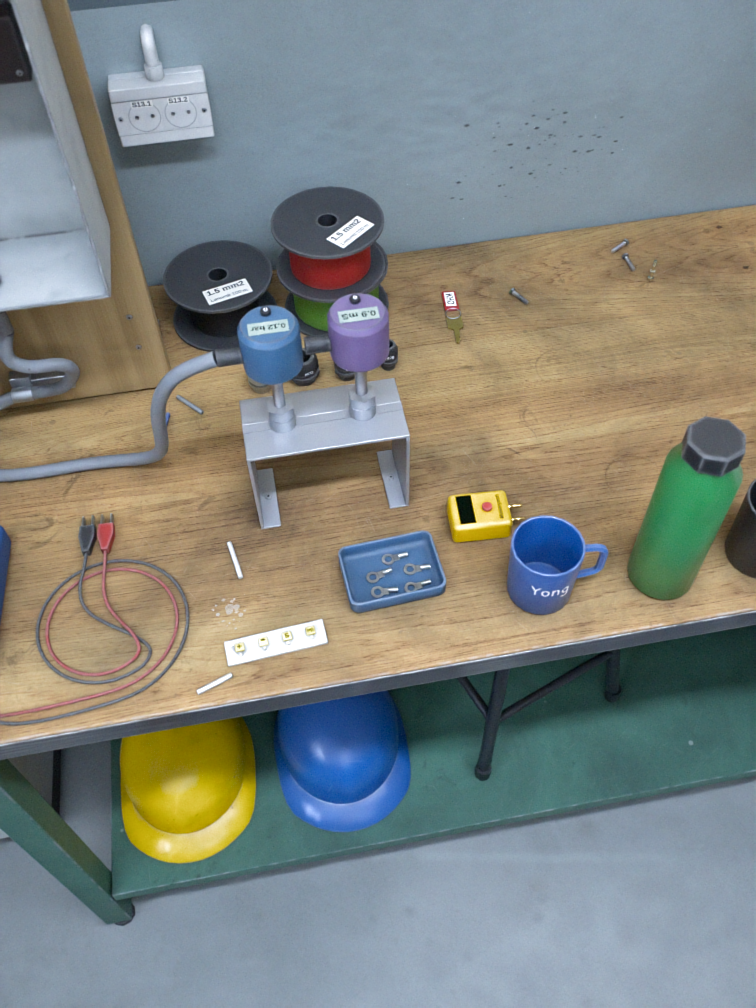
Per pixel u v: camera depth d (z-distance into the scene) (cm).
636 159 135.2
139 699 96.3
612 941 160.4
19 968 159.8
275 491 112.1
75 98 90.4
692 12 118.9
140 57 110.7
